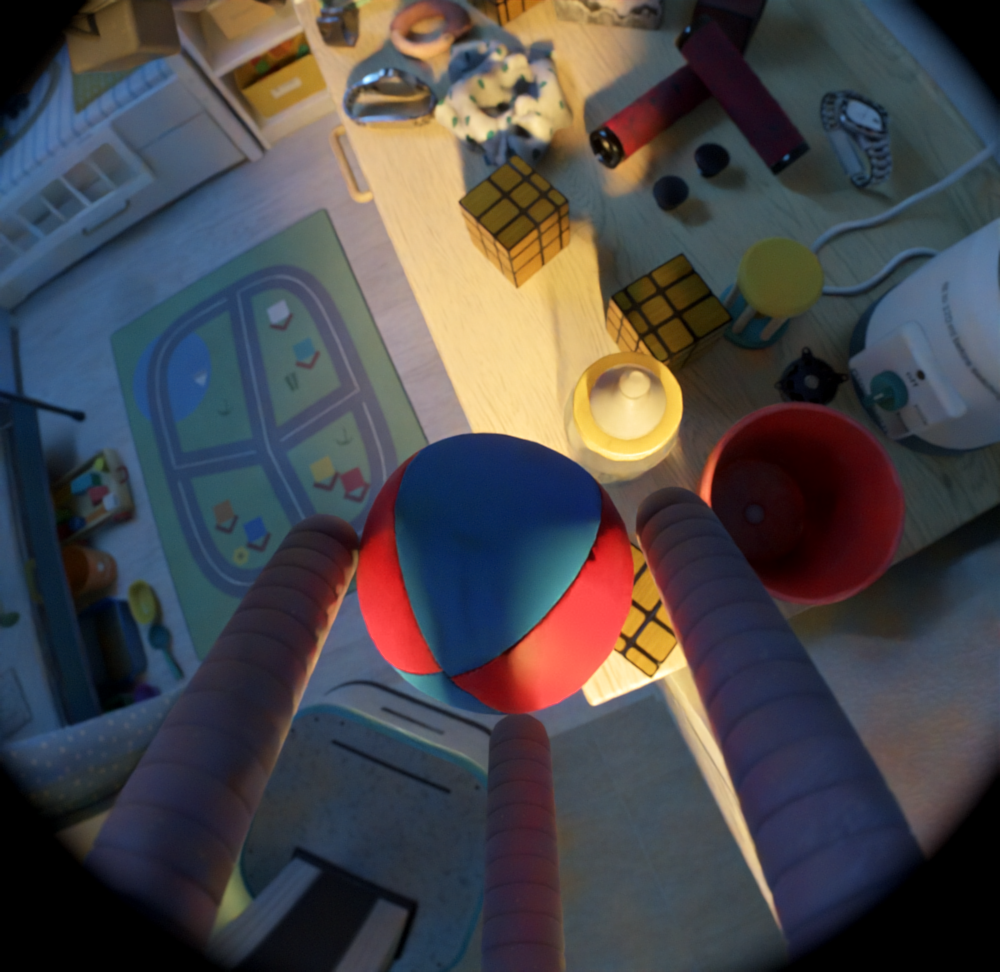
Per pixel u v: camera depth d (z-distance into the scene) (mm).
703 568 85
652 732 1121
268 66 1503
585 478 115
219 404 1418
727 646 70
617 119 388
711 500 352
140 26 154
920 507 337
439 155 443
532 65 426
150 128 1303
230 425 1400
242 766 62
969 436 286
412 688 1209
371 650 1242
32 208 1321
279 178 1542
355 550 112
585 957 1039
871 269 372
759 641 68
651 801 1092
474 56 441
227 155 1503
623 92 430
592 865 1082
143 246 1577
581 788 1119
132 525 1397
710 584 81
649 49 435
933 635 272
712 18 388
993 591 277
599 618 101
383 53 476
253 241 1511
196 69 1239
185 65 1189
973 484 334
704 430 369
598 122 427
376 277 1426
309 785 949
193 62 1272
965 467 337
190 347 1467
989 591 281
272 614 84
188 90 1258
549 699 105
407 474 110
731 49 353
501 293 410
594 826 1099
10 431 1283
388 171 447
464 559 95
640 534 108
